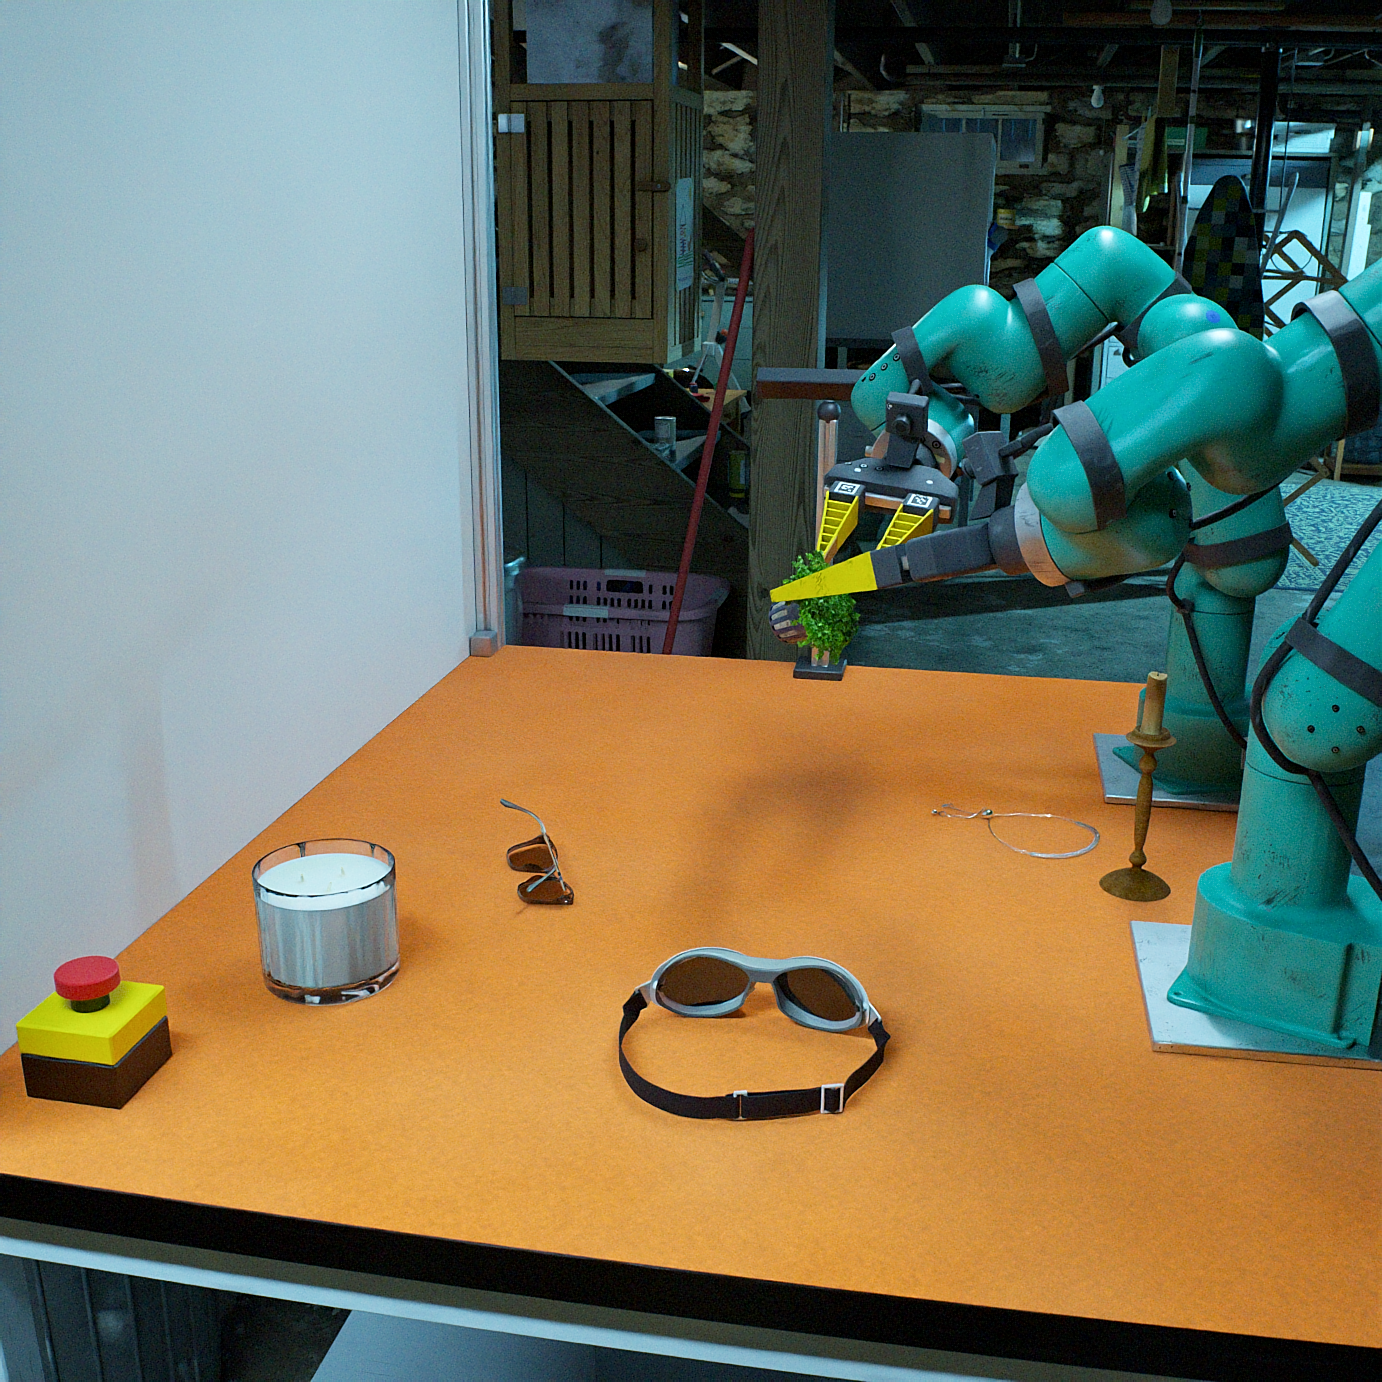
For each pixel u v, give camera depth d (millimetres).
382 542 1613
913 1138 927
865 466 1369
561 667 1881
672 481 4459
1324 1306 779
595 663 1900
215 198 1209
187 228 1169
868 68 8122
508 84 3696
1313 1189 876
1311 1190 875
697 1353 836
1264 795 1027
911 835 1383
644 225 3728
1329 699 895
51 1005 960
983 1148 917
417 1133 926
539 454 4512
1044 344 1380
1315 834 1015
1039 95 8775
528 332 3876
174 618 1194
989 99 8840
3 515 968
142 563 1141
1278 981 1027
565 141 3702
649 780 1511
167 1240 869
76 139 1014
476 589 1928
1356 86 6903
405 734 1635
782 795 1476
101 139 1043
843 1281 799
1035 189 8946
